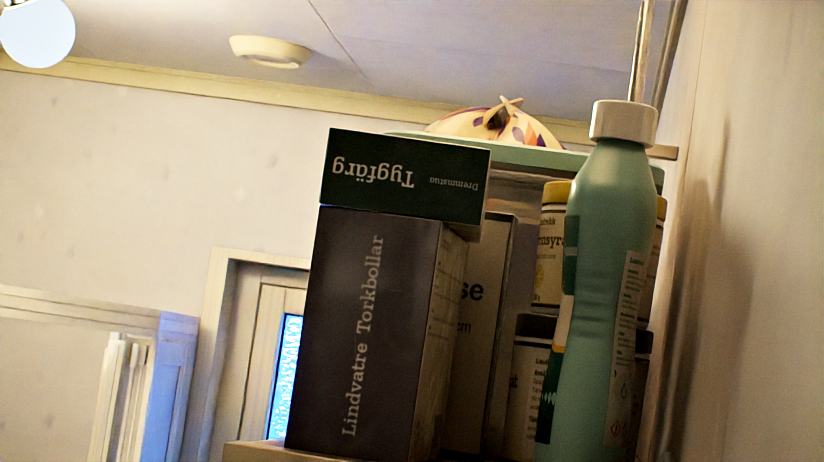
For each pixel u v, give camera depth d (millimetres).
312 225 3366
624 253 915
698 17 1561
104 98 3441
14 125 3456
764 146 627
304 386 923
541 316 1014
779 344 483
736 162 770
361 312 922
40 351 3403
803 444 400
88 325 2814
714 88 1072
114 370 2949
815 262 424
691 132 1359
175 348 3164
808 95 494
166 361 3095
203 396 3344
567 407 906
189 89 3409
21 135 3452
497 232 1076
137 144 3423
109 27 3034
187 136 3413
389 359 918
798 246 468
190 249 3389
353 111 3367
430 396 961
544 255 1033
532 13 2405
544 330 1010
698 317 910
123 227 3409
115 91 3440
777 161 566
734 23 940
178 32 2982
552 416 910
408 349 917
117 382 2949
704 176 1050
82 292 3405
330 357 922
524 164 1132
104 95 3441
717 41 1117
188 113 3418
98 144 3432
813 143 464
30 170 3443
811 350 409
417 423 925
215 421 3440
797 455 409
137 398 2972
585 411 903
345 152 931
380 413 915
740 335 622
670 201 1666
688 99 1536
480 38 2640
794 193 497
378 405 916
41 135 3448
